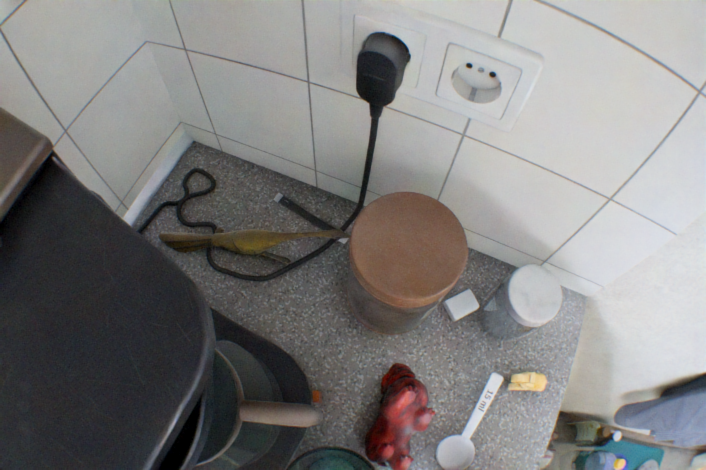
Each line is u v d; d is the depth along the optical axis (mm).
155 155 523
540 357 439
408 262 348
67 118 352
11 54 252
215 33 364
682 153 234
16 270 159
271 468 355
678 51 175
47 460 120
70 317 150
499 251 480
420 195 377
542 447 389
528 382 396
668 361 527
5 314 149
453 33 254
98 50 353
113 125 424
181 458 166
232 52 380
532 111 289
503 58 252
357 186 499
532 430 400
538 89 269
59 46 302
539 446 390
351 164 464
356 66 320
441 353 446
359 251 353
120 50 383
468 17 247
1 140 178
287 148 493
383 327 430
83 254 164
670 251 334
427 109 341
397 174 442
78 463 122
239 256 501
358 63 287
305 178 537
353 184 499
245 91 428
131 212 513
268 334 457
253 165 561
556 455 1089
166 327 150
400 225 364
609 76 226
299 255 502
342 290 482
